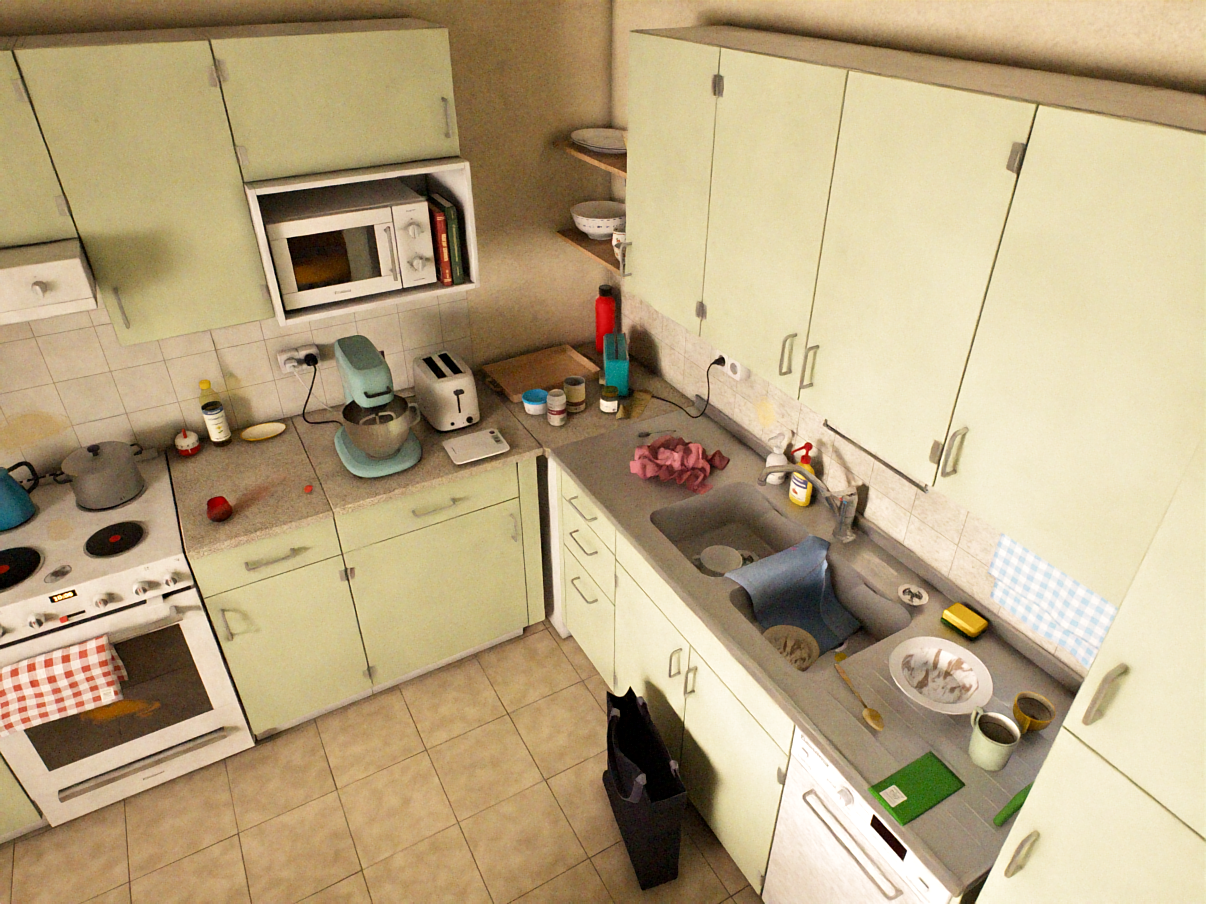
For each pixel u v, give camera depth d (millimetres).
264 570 2337
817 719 1716
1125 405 1200
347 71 2065
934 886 1493
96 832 2434
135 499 2381
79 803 2401
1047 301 1265
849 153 1537
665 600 2193
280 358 2623
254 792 2550
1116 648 1035
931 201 1404
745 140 1788
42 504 2364
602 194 2989
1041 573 1682
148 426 2555
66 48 1762
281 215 2174
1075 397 1267
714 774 2218
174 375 2520
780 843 1988
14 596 2036
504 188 2783
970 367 1426
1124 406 1202
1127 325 1166
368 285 2327
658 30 2067
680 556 2163
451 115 2251
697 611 1999
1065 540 1351
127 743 2373
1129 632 1013
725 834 2262
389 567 2563
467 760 2652
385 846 2401
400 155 2233
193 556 2181
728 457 2572
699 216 2016
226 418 2670
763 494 2404
